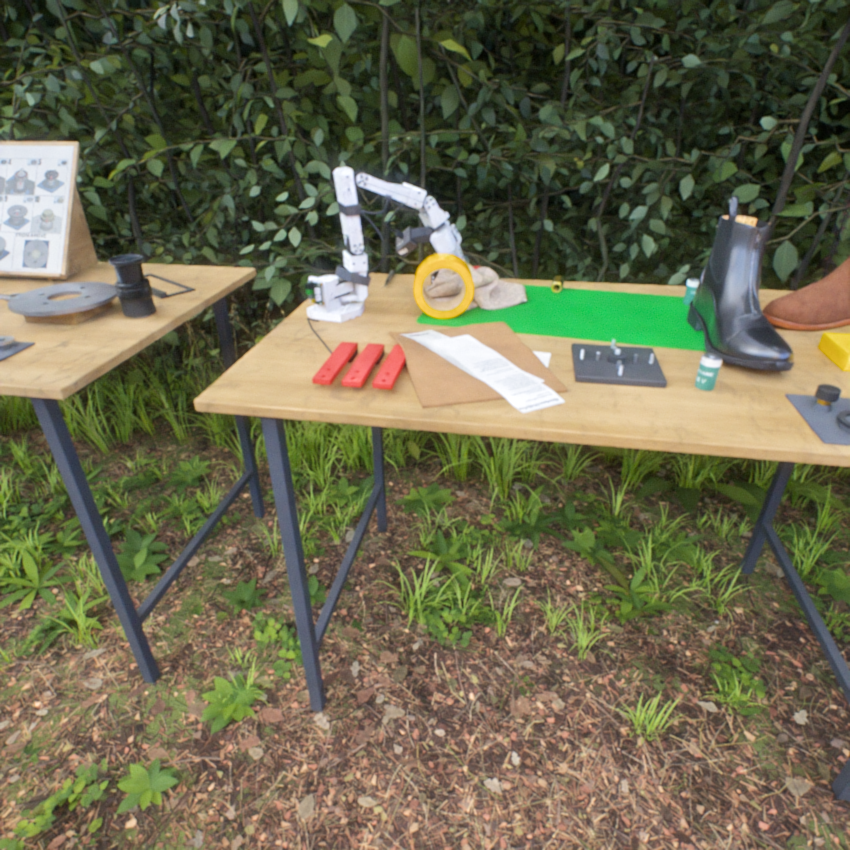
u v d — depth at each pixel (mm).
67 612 1435
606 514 1674
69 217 1305
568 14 1707
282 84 1870
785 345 820
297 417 786
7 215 1330
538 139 1610
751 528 1697
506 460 1852
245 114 1728
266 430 854
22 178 1327
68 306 1049
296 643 1336
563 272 2792
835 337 919
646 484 1766
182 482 1906
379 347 915
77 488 991
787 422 738
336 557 1604
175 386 2323
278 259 1748
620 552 1613
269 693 1242
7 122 1877
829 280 1007
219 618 1420
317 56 1692
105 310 1144
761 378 852
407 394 815
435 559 1553
